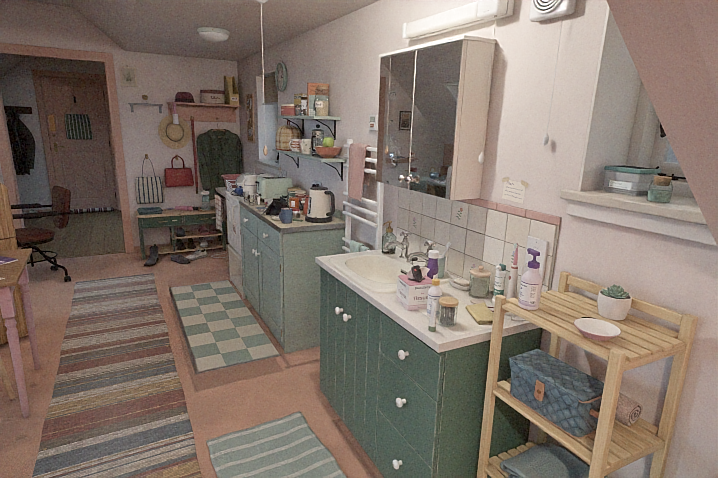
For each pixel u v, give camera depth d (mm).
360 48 2748
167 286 4313
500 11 1678
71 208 7380
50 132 7024
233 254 4452
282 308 3052
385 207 2660
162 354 3077
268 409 2531
